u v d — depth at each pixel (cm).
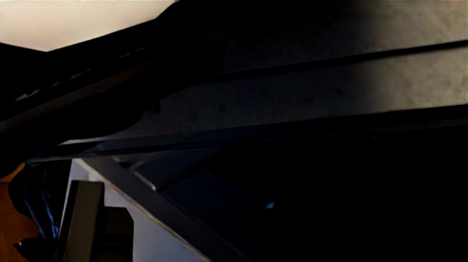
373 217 139.4
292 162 68.2
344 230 136.4
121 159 59.2
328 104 40.9
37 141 34.6
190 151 60.7
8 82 32.2
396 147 137.6
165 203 57.1
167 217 56.3
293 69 41.6
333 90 40.6
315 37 40.0
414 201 141.7
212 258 54.7
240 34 42.1
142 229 56.8
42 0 12.9
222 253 55.1
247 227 57.3
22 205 170.7
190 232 55.8
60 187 164.5
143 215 56.4
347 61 40.0
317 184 136.6
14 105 32.6
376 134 137.9
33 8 13.0
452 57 37.1
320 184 136.6
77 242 23.6
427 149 133.5
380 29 38.2
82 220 24.3
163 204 57.0
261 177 66.1
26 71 32.5
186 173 59.5
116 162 58.8
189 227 56.0
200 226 56.3
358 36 38.9
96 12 13.6
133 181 57.9
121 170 58.3
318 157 138.7
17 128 33.9
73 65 33.9
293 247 56.8
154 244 56.5
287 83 41.8
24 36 13.9
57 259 23.1
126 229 24.8
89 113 36.0
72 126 35.6
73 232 23.9
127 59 35.5
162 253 56.4
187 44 37.5
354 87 40.0
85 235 23.8
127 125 38.8
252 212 58.2
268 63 41.7
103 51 34.7
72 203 24.8
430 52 37.7
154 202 56.9
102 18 13.8
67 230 23.9
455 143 133.9
